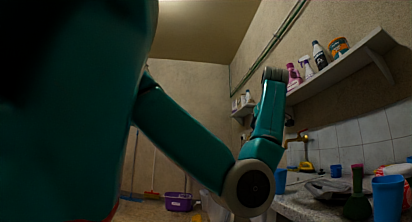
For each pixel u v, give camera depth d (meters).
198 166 0.177
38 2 0.058
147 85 0.219
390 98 0.308
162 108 0.209
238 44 2.554
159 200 1.957
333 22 0.626
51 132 0.054
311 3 0.796
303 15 0.903
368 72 0.424
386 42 0.282
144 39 0.139
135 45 0.124
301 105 0.930
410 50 0.213
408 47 0.220
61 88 0.063
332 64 0.492
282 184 0.424
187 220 1.401
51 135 0.054
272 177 0.182
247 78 2.117
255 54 1.869
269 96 0.297
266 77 0.345
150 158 2.256
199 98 2.828
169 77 2.944
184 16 2.023
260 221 0.456
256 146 0.219
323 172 0.578
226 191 0.161
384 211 0.081
